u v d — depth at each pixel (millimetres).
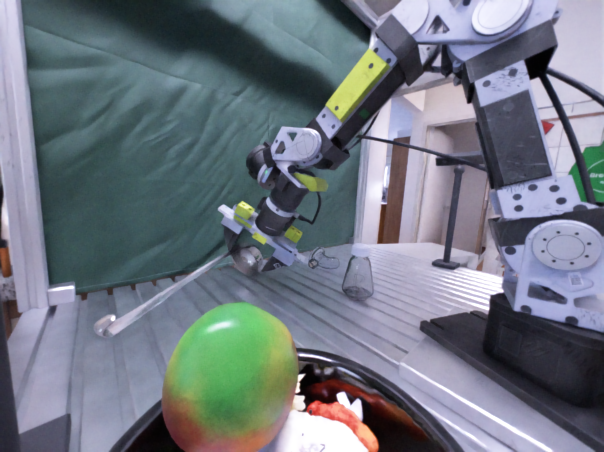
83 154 387
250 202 611
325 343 315
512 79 218
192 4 462
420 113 2931
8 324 459
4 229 516
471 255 1437
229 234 467
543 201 208
